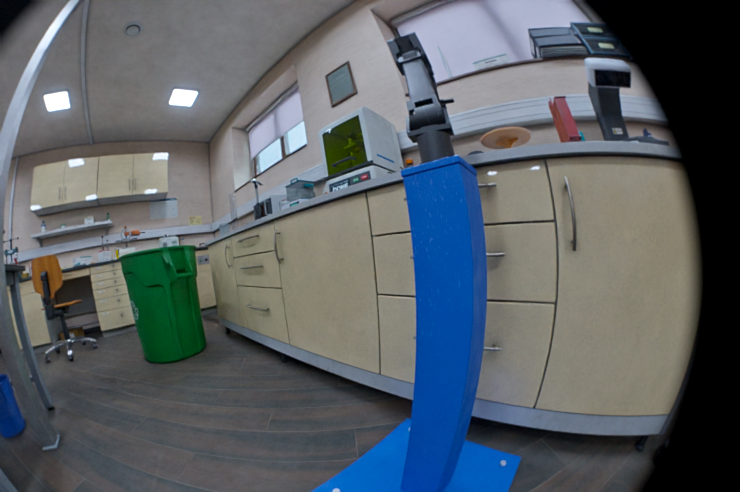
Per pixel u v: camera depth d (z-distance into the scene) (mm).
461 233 286
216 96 2191
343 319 901
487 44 671
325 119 1540
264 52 1600
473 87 752
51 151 1668
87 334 2249
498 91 663
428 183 311
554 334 358
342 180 1070
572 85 333
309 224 953
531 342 409
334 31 1219
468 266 286
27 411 389
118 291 2151
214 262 1886
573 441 295
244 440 715
